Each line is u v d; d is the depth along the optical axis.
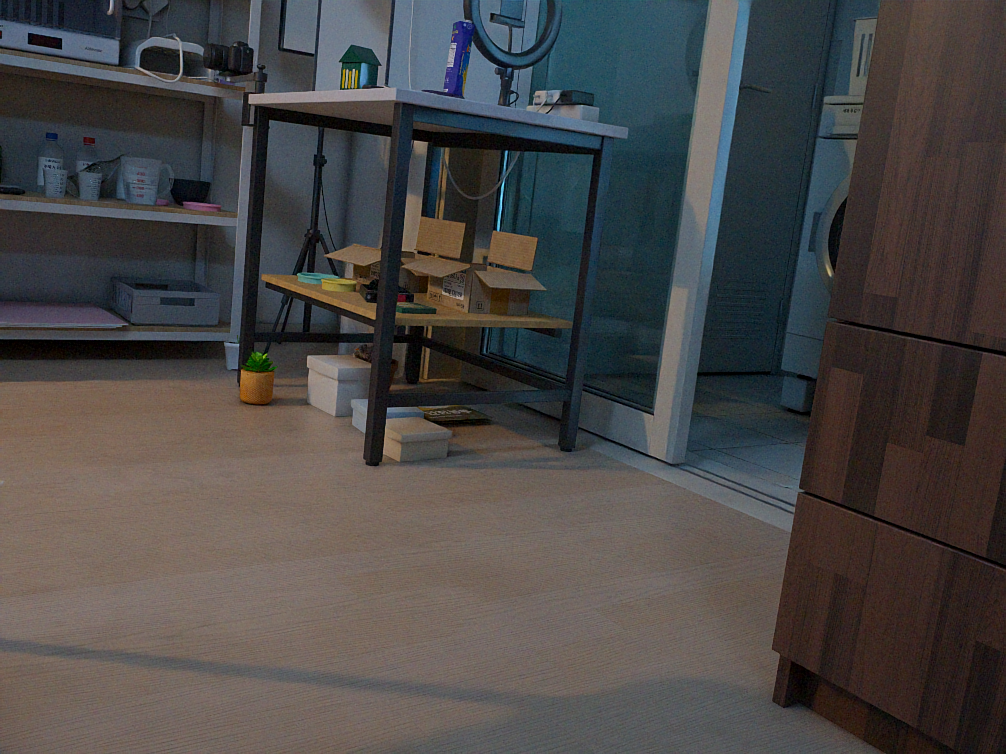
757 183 3.588
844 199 2.867
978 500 0.975
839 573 1.107
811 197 3.010
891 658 1.055
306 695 1.104
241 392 2.422
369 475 1.953
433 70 2.309
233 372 2.777
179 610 1.277
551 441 2.393
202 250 3.138
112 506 1.624
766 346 3.801
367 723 1.061
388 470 2.001
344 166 3.371
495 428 2.462
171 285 3.076
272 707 1.072
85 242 2.954
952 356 0.995
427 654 1.233
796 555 1.154
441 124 1.950
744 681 1.256
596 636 1.339
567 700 1.158
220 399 2.442
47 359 2.675
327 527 1.638
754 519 1.948
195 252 3.145
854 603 1.091
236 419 2.268
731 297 3.631
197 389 2.521
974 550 0.979
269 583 1.392
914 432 1.030
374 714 1.081
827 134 2.953
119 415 2.189
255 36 2.755
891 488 1.053
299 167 3.281
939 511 1.009
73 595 1.286
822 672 1.127
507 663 1.233
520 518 1.795
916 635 1.031
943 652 1.007
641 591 1.515
